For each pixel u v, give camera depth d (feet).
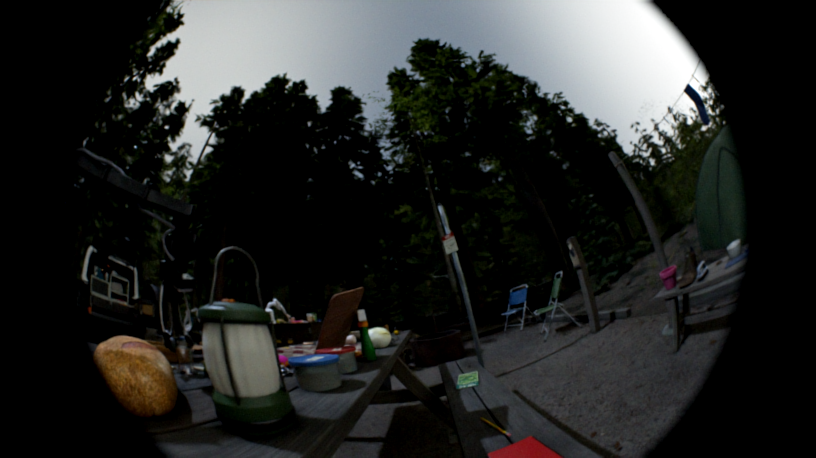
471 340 12.745
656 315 2.921
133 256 4.795
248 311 0.587
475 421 1.471
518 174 24.203
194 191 19.773
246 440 0.275
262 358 0.546
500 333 12.155
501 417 1.393
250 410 0.371
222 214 27.112
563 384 3.009
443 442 2.333
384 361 1.807
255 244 29.263
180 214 0.954
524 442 0.813
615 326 4.427
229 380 0.406
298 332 9.936
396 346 2.726
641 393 0.999
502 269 21.228
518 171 24.196
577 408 1.858
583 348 4.364
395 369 3.286
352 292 2.048
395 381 6.994
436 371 7.529
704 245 2.498
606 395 1.675
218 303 0.549
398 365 3.317
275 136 35.584
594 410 1.503
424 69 34.708
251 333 0.566
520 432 1.001
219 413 0.314
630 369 1.859
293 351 2.463
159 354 0.381
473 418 1.550
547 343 6.580
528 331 9.976
